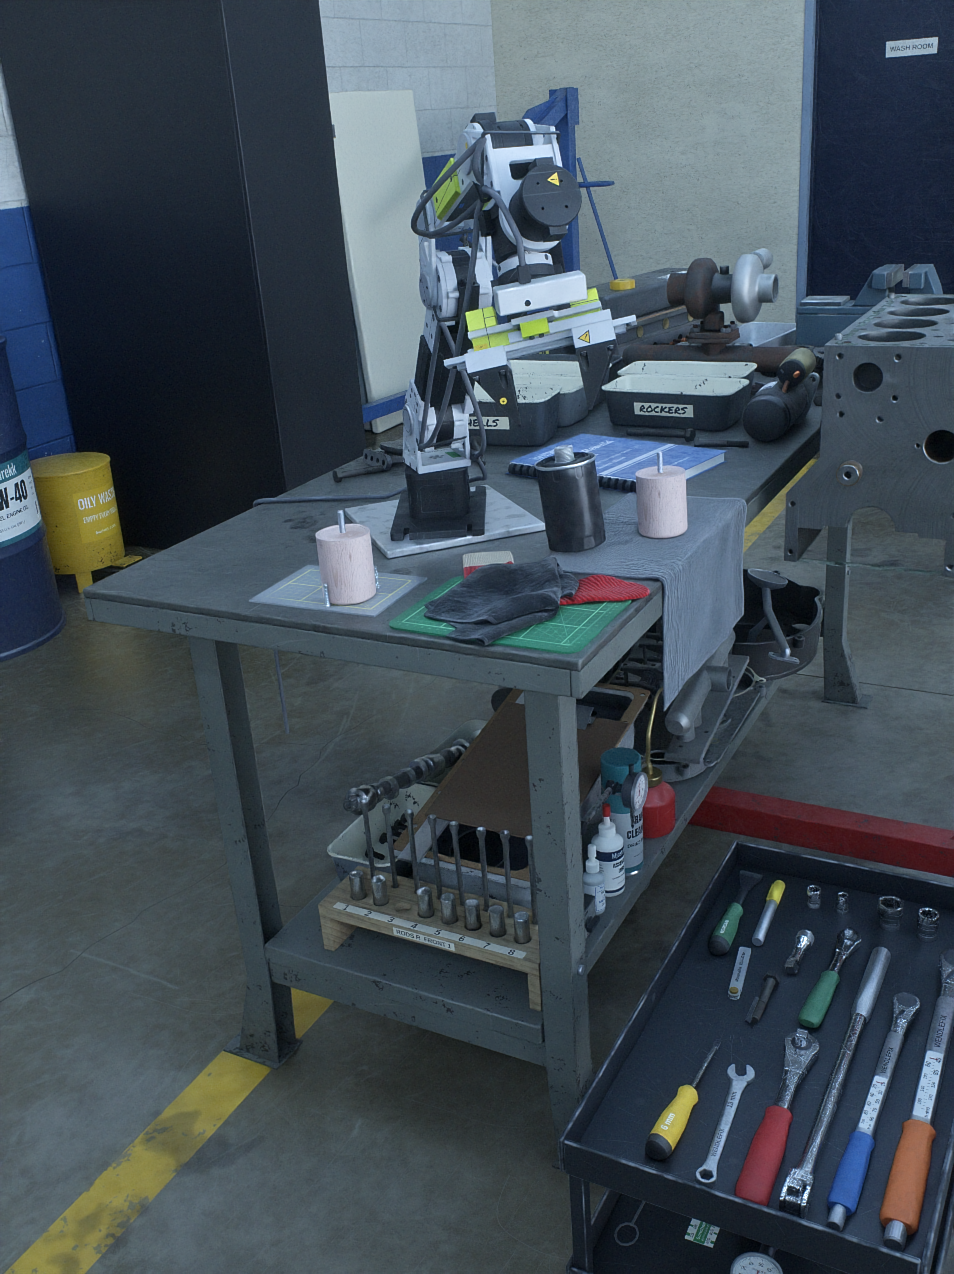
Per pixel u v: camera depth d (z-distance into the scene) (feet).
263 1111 6.164
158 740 10.063
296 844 8.448
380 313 19.257
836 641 9.643
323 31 18.063
